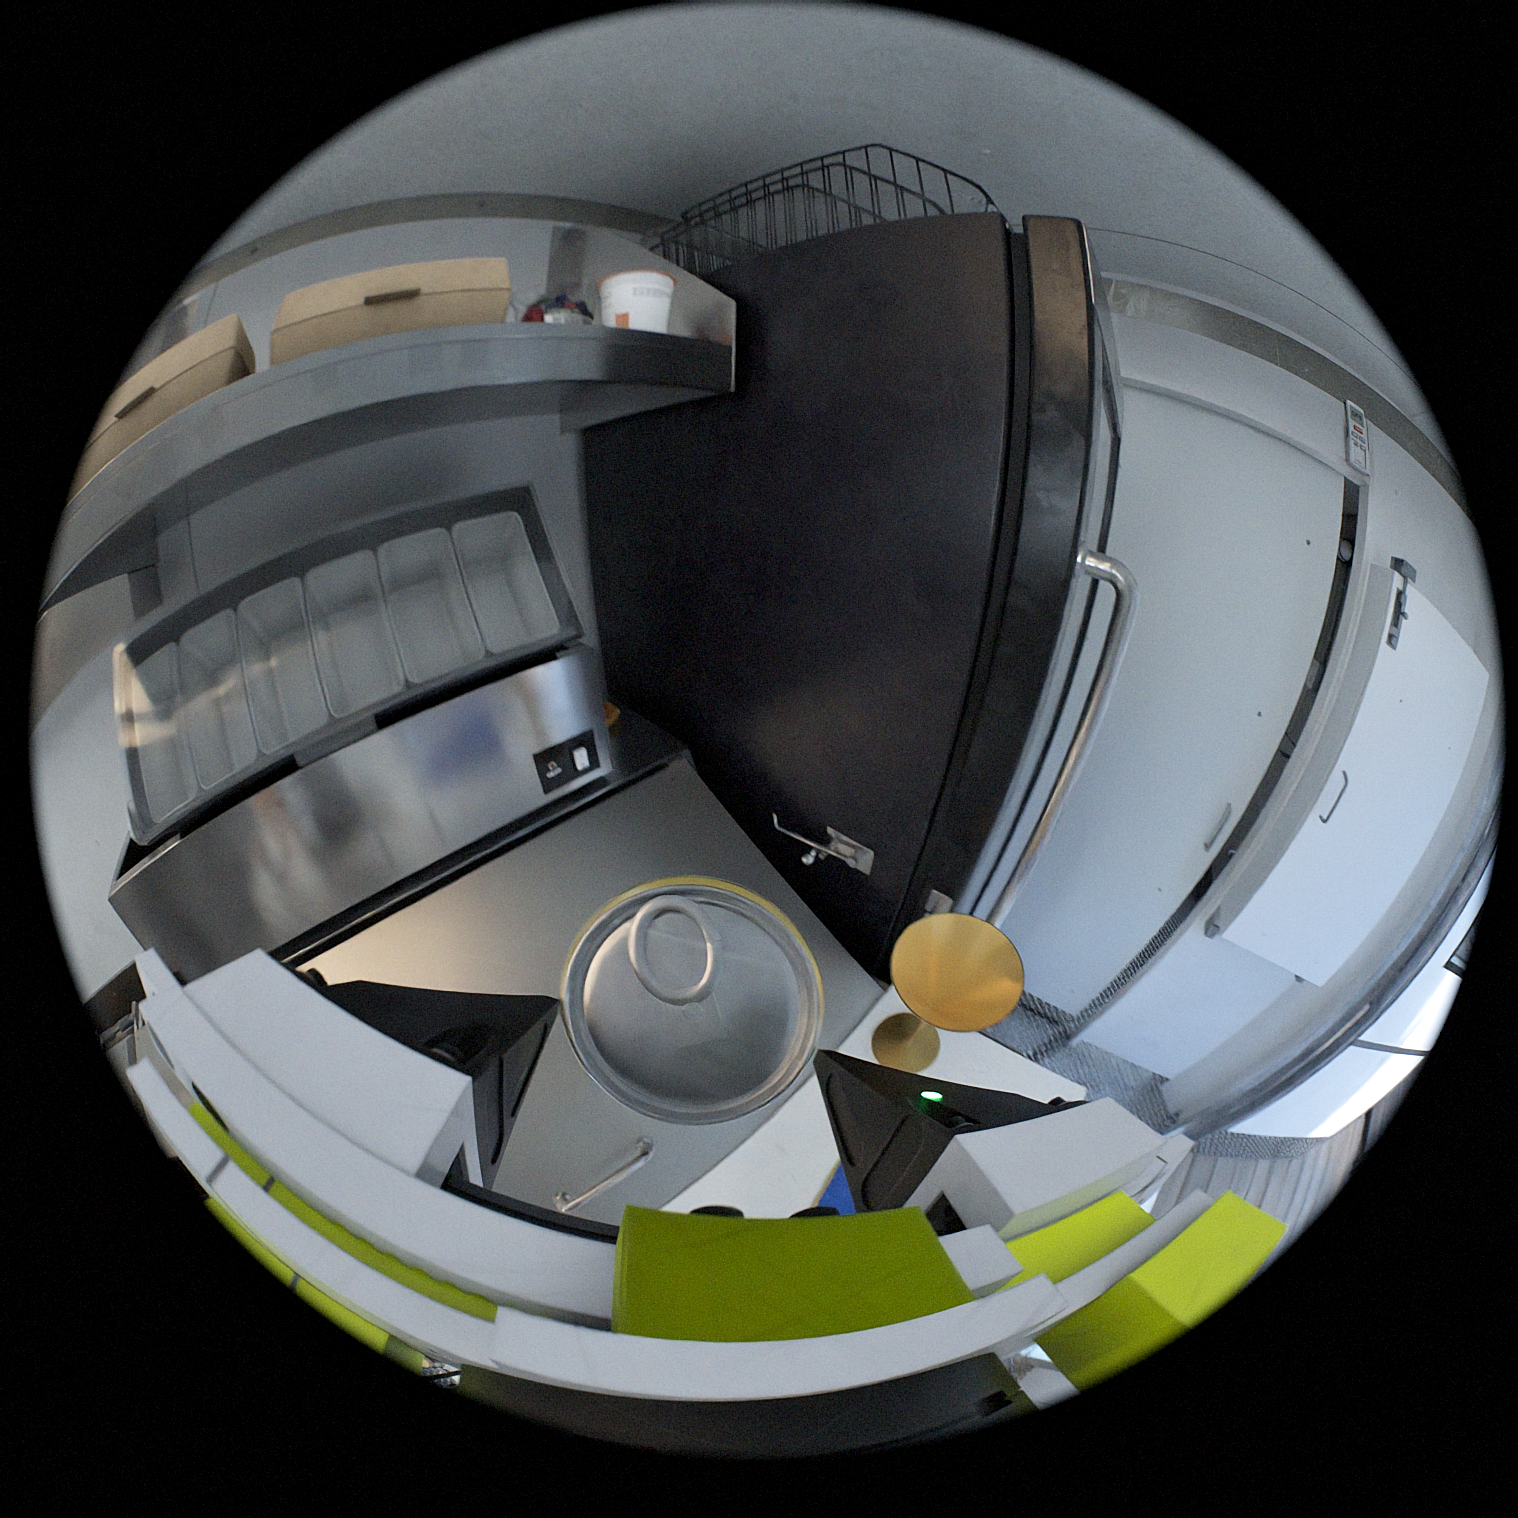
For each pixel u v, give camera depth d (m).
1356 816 0.312
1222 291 0.205
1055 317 0.162
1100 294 0.157
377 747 0.285
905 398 0.259
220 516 0.207
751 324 0.301
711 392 0.337
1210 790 0.695
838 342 0.266
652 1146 0.283
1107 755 0.870
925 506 0.289
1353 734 0.310
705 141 0.219
